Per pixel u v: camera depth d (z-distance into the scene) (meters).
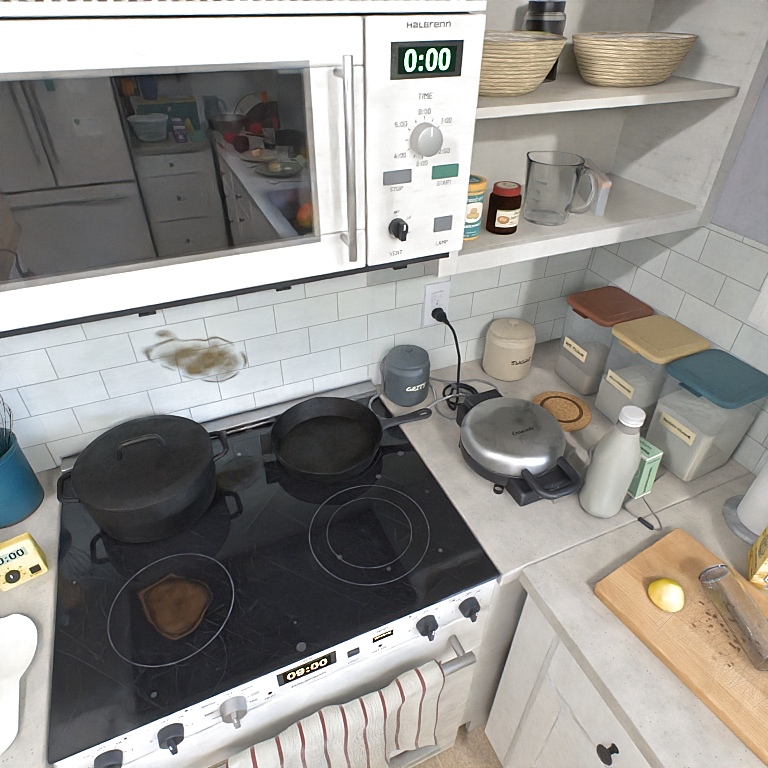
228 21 0.552
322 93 0.627
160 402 1.213
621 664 0.866
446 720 1.341
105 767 0.779
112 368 1.121
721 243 1.145
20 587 0.965
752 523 1.055
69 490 1.141
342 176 0.692
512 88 0.885
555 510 1.116
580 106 0.905
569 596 0.960
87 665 0.852
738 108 1.018
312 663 0.898
